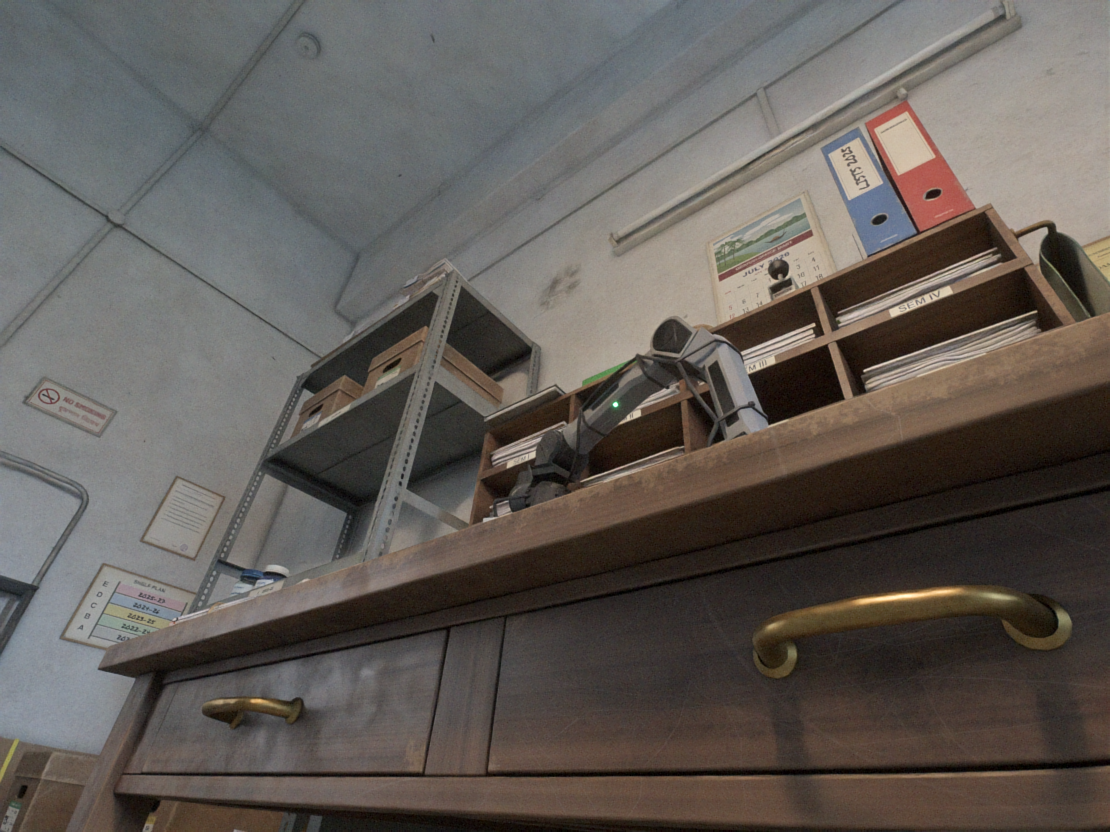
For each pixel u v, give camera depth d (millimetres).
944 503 247
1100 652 192
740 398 651
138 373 2496
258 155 3289
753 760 241
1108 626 194
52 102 2585
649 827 391
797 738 235
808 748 231
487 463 1295
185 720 583
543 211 2669
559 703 316
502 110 3005
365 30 2739
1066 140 1158
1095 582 202
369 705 415
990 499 237
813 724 234
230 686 561
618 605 326
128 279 2597
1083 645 195
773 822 225
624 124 2498
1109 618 195
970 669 212
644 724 279
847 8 1950
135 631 2169
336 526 2298
